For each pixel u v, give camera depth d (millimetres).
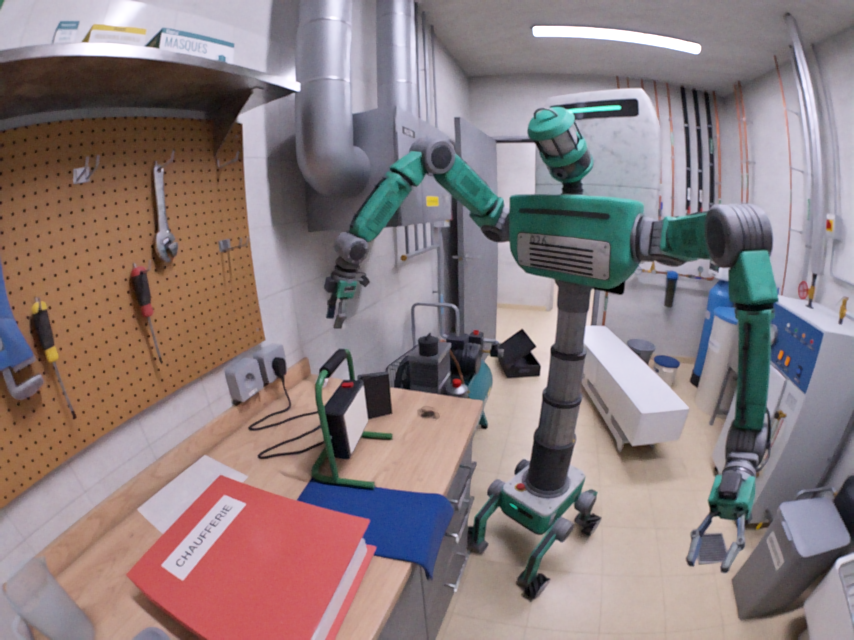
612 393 2027
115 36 251
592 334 2720
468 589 1204
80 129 329
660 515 1398
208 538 420
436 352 1531
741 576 824
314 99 726
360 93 1226
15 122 191
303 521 480
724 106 1963
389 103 1133
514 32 1797
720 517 353
